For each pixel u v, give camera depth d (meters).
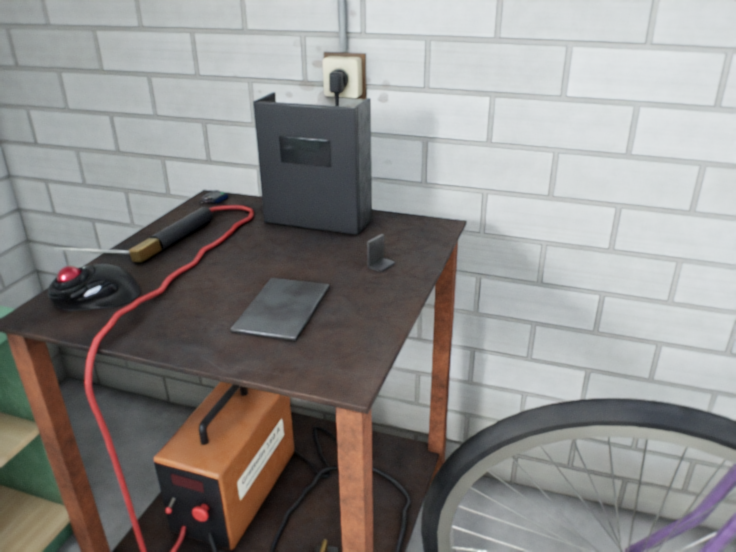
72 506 1.132
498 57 1.182
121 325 0.941
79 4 1.423
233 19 1.320
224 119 1.436
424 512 1.093
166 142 1.517
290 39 1.299
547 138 1.220
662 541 1.005
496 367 1.498
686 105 1.114
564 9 1.109
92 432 1.838
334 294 1.013
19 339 0.958
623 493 1.543
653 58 1.098
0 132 1.679
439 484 1.042
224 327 0.933
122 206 1.654
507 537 1.499
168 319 0.954
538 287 1.369
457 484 1.033
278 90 1.360
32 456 1.426
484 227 1.347
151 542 1.296
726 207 1.169
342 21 1.232
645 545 0.991
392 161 1.348
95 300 0.983
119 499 1.616
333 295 1.011
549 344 1.423
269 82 1.358
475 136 1.265
